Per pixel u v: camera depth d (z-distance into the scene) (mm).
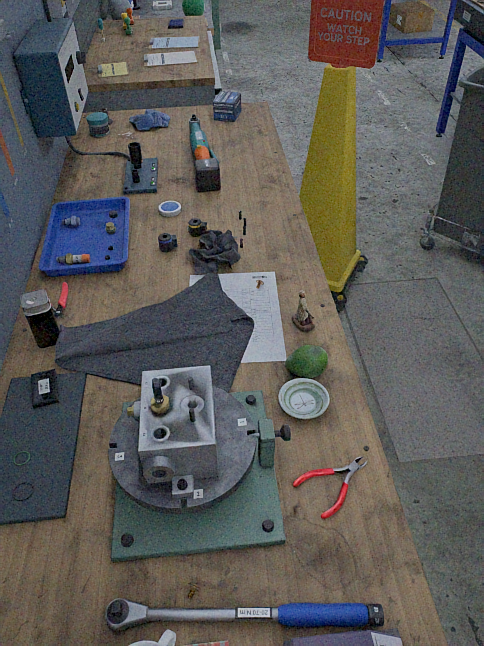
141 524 850
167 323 1185
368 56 1901
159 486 813
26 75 1373
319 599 778
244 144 1833
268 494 882
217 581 799
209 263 1338
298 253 1380
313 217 2318
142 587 796
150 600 782
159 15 3080
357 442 968
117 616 742
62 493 895
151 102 2206
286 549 831
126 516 860
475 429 2043
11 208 1248
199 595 786
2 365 1123
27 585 801
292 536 846
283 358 1118
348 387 1060
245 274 1322
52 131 1478
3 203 1199
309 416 983
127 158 1779
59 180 1683
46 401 1024
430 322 2469
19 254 1276
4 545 846
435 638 738
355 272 2630
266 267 1341
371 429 987
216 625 756
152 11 3145
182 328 1172
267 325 1190
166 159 1768
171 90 2181
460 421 2071
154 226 1485
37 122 1457
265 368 1100
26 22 1483
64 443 966
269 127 1926
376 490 899
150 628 755
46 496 892
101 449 969
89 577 808
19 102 1368
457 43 3420
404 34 4969
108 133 1908
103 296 1275
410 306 2550
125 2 2817
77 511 884
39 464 936
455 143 2448
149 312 1204
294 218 1498
